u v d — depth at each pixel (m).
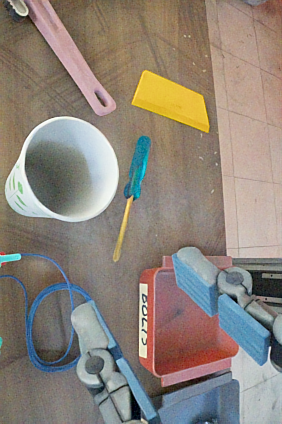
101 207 0.257
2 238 0.319
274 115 2.193
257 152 2.023
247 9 2.188
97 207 0.262
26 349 0.318
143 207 0.417
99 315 0.141
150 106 0.434
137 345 0.390
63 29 0.360
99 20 0.411
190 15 0.513
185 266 0.153
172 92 0.457
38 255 0.330
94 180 0.291
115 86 0.414
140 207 0.414
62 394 0.332
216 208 0.491
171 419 0.400
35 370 0.320
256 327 0.119
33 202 0.241
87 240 0.369
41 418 0.317
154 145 0.438
